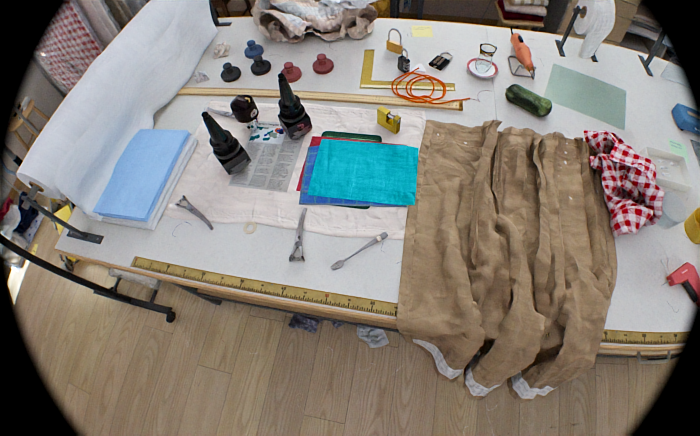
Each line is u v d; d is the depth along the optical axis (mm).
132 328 1533
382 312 644
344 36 1101
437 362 742
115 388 1386
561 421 1216
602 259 636
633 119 858
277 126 917
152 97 909
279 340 1476
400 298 649
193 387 1386
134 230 779
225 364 1433
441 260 676
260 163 854
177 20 933
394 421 1281
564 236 695
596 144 753
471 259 653
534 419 1234
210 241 750
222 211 788
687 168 730
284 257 719
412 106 920
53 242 1819
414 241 714
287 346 1460
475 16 2539
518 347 576
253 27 1196
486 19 2530
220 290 691
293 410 1325
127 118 825
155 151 830
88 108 694
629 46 2051
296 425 1294
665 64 992
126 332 1524
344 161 826
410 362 1394
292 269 703
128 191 770
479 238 671
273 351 1453
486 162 736
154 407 1344
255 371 1413
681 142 809
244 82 1029
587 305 589
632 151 689
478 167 741
